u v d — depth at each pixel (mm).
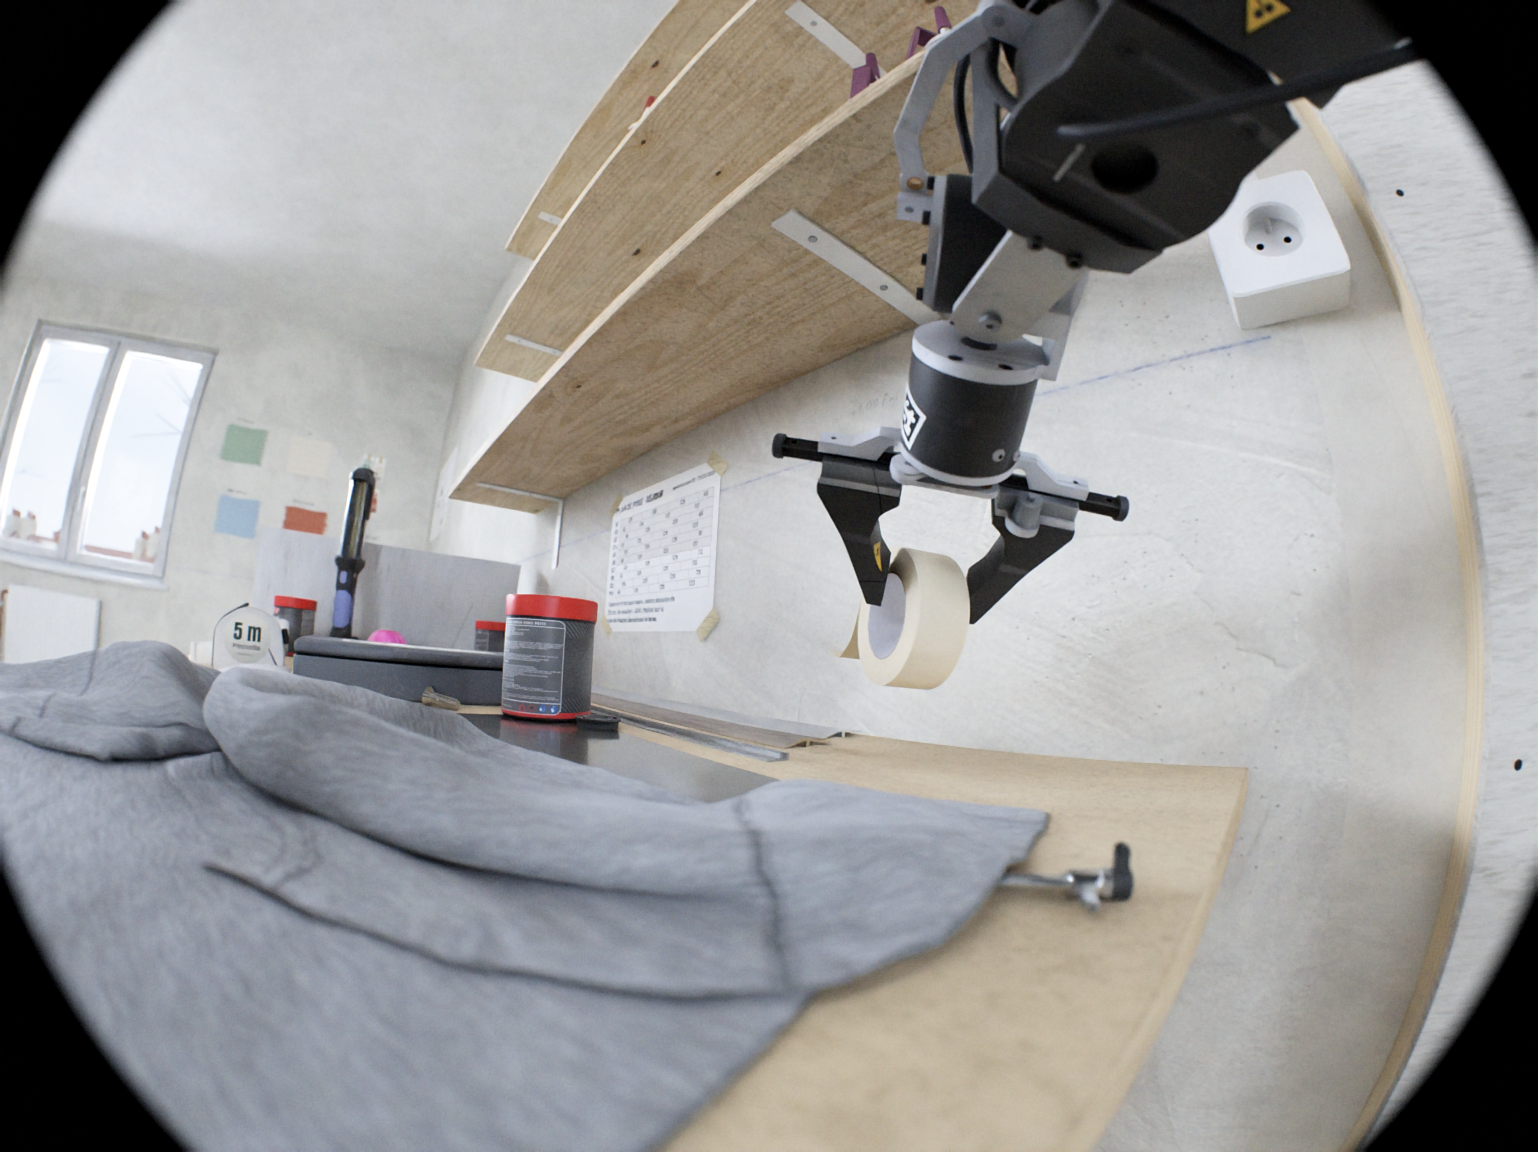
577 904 101
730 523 648
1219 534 277
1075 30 93
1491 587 127
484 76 1246
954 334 225
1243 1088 182
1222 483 278
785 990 78
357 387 2723
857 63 461
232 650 397
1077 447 355
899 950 89
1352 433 216
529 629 405
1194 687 278
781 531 579
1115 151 109
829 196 326
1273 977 198
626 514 858
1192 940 91
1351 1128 110
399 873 91
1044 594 363
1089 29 76
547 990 71
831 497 282
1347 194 199
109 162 891
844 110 263
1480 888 101
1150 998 67
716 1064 59
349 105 1212
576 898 103
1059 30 97
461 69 1200
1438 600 172
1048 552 265
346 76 1093
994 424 216
